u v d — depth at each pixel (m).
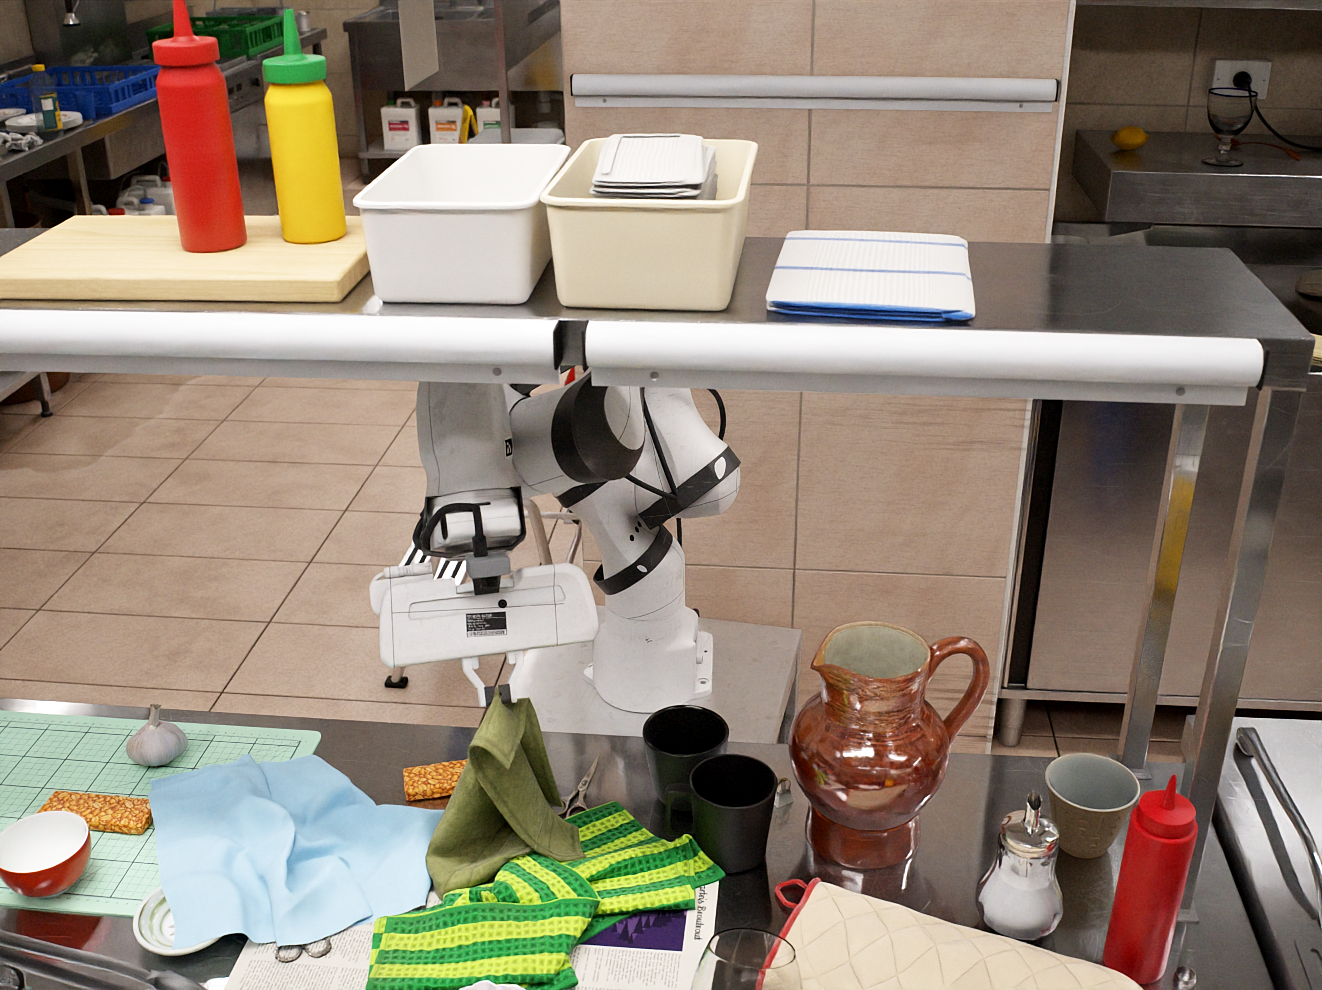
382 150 7.546
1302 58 2.830
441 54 7.228
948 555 2.544
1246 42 2.829
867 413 2.436
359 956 1.210
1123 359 0.986
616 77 2.203
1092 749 2.891
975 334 1.006
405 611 1.220
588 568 2.639
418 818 1.321
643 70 2.211
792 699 2.073
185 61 1.071
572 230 1.026
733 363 1.020
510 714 1.240
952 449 2.449
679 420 1.719
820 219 2.289
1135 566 2.649
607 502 1.754
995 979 1.128
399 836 1.324
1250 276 1.124
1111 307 1.053
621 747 1.487
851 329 1.018
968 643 1.279
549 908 1.216
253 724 1.530
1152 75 2.880
